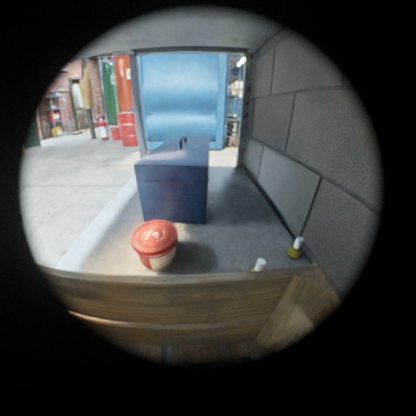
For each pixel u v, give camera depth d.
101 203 0.988
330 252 0.325
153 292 0.140
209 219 0.537
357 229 0.257
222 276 0.141
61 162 1.834
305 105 0.410
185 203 0.480
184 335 0.193
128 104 3.433
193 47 0.730
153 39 0.301
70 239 0.690
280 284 0.146
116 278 0.135
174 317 0.165
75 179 1.340
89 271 0.344
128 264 0.371
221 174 0.913
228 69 1.923
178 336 0.195
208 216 0.552
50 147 2.828
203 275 0.142
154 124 2.124
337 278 0.292
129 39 0.286
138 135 0.921
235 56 5.008
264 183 0.717
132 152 2.199
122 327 0.180
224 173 0.928
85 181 1.300
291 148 0.496
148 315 0.162
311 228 0.398
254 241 0.446
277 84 0.562
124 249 0.413
